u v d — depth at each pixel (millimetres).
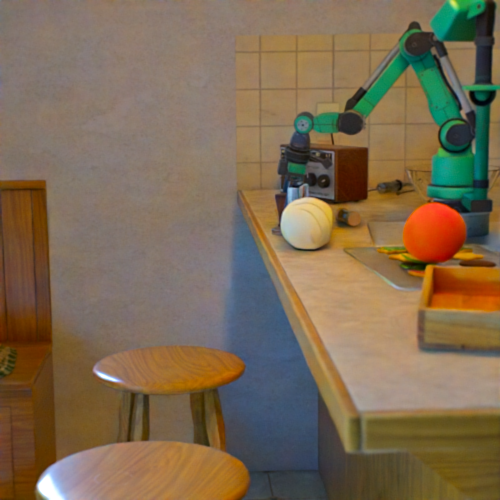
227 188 3203
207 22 3119
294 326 1527
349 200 2828
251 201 2897
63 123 3145
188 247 3227
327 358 1249
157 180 3188
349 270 1828
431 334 1278
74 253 3211
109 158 3169
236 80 3143
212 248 3231
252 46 3130
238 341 3285
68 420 3297
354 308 1523
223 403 3315
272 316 3277
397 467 2064
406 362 1230
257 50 3132
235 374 2229
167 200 3200
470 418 1046
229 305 3264
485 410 1050
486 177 1985
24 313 3215
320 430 3276
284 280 1741
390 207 2723
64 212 3189
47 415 3102
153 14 3107
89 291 3233
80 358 3266
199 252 3231
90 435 3309
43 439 3012
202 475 1651
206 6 3111
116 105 3144
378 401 1082
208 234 3224
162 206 3202
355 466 2592
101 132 3155
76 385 3280
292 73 3149
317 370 1262
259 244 2240
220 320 3270
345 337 1352
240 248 3236
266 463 3355
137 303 3247
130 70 3130
